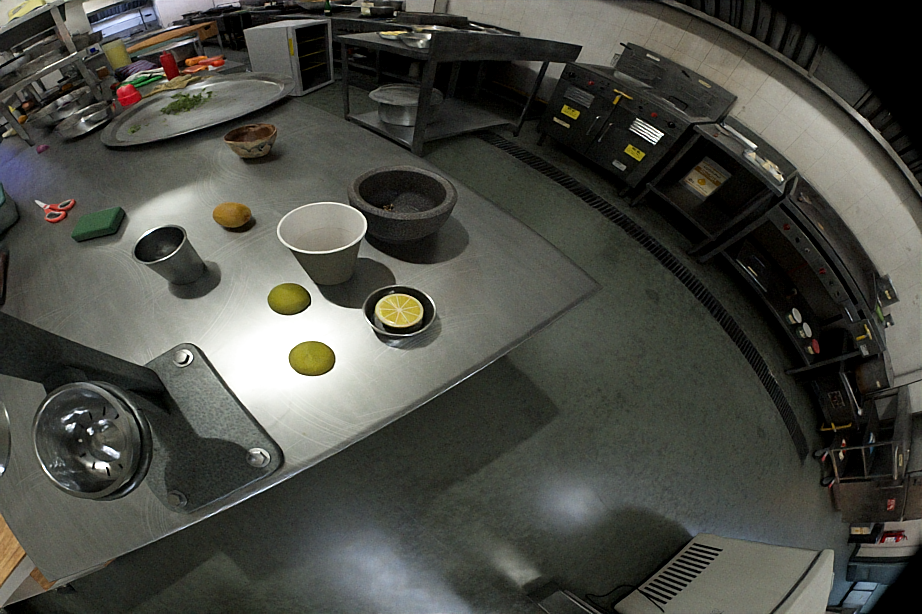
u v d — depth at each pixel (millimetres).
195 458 348
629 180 1554
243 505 1127
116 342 408
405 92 1532
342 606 984
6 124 1204
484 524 1122
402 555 1076
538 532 1106
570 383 1320
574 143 1629
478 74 1801
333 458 1204
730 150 863
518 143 1893
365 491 1165
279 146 551
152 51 808
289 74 1832
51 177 556
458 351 415
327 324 423
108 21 2343
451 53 972
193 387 377
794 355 1410
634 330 1414
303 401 390
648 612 706
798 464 1136
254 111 611
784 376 1352
